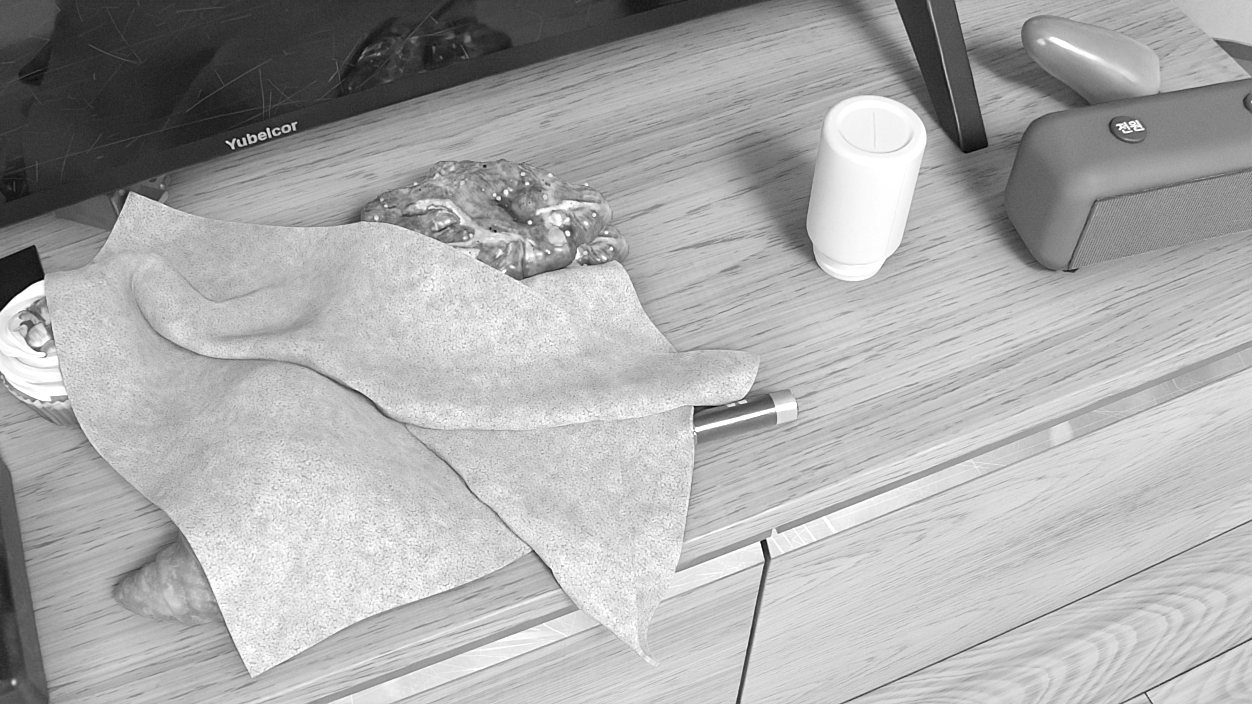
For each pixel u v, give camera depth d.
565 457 0.552
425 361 0.567
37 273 0.602
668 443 0.554
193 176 0.667
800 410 0.571
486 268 0.572
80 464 0.563
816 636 0.703
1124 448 0.667
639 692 0.664
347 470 0.509
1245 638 0.951
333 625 0.512
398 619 0.517
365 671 0.513
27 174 0.543
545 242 0.584
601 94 0.694
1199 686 0.931
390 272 0.581
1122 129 0.566
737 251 0.626
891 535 0.629
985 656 0.951
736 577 0.594
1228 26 1.169
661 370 0.567
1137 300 0.604
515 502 0.532
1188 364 0.601
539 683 0.602
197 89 0.546
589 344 0.580
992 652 0.953
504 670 0.575
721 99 0.690
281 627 0.503
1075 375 0.579
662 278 0.617
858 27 0.724
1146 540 0.821
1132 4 0.738
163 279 0.580
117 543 0.540
